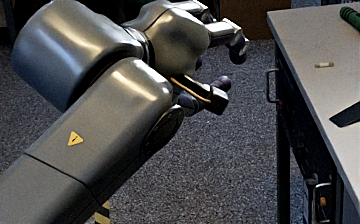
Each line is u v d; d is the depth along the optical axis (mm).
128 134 568
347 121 1393
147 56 684
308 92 1505
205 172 2783
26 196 555
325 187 1485
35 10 4225
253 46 3637
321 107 1453
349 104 1454
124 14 4084
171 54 711
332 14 1812
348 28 1740
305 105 1608
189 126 3063
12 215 551
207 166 2814
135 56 617
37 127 3145
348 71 1566
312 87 1521
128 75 585
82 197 563
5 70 3617
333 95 1488
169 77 712
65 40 594
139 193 2703
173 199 2658
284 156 2015
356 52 1636
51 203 552
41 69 602
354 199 1230
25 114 3245
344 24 1760
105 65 594
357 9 1826
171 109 585
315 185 1539
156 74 600
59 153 566
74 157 564
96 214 2618
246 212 2567
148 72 595
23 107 3298
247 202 2613
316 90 1509
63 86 594
